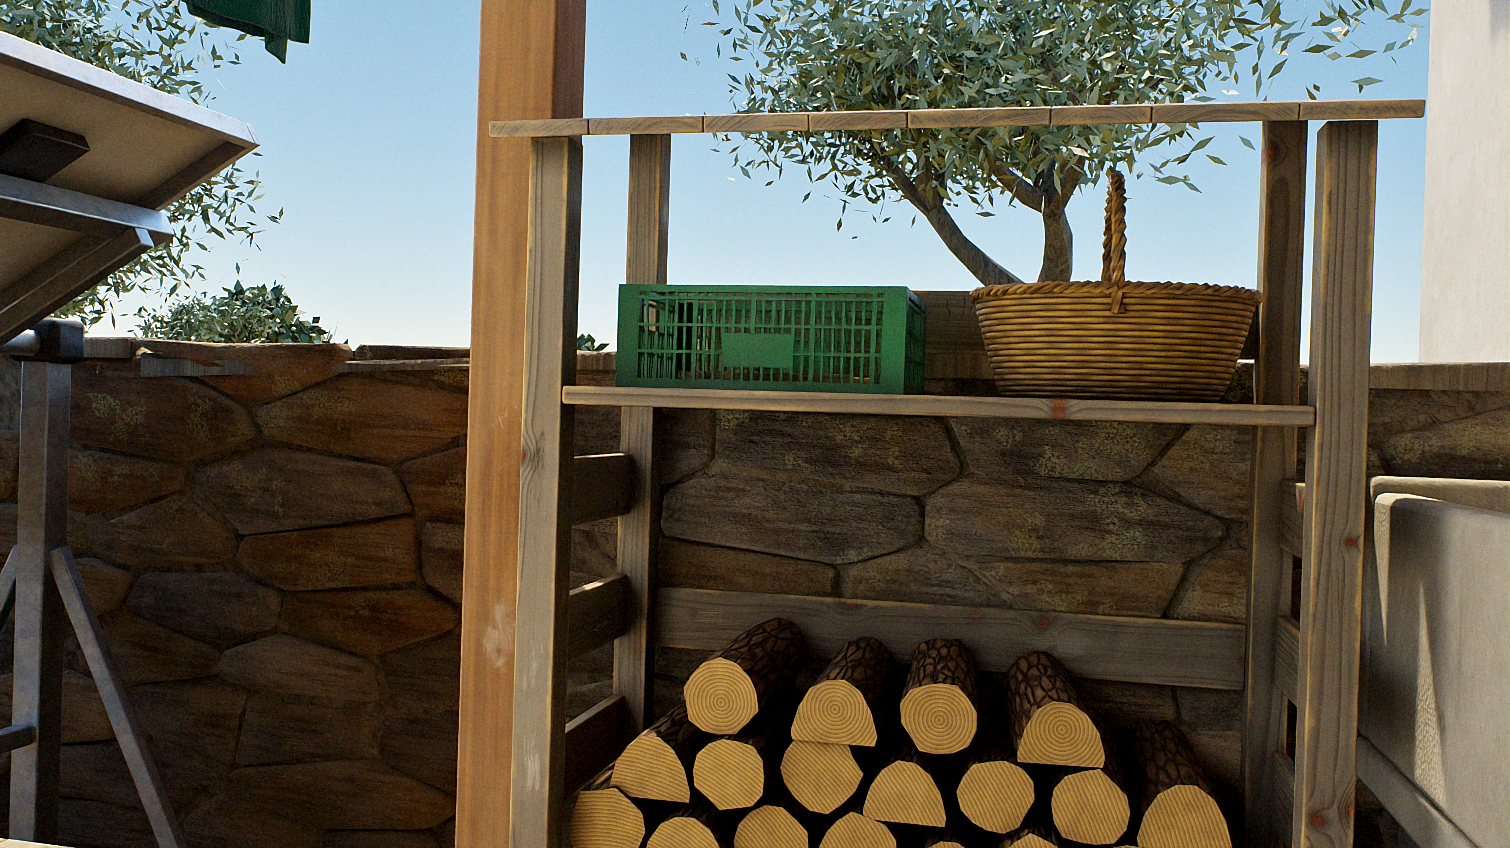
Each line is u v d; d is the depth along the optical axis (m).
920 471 1.824
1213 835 1.391
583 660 1.956
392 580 2.017
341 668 2.029
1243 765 1.683
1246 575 1.723
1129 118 1.298
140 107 1.590
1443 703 1.297
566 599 1.534
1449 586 1.290
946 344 1.786
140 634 2.143
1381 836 1.702
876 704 1.522
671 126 1.411
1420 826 1.359
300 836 2.062
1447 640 1.291
